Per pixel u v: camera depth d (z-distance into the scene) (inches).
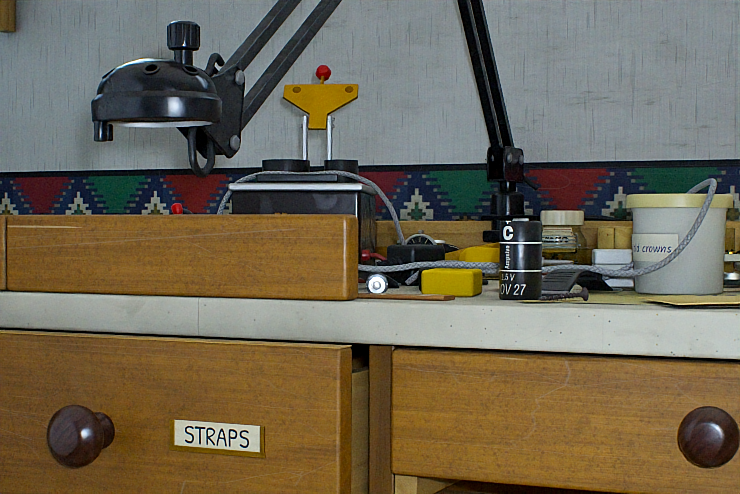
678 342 27.86
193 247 32.73
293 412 30.15
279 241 31.74
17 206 67.06
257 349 30.51
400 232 44.33
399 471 30.88
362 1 59.03
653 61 53.73
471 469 30.14
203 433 31.11
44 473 33.06
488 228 55.49
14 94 67.06
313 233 31.36
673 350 27.91
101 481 32.35
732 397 27.72
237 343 30.75
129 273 33.51
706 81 52.87
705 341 27.63
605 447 28.85
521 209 53.92
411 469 30.74
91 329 34.03
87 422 31.05
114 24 64.50
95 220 33.92
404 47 58.23
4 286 35.21
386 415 31.72
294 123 60.50
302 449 30.07
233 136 33.06
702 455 26.85
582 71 54.95
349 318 31.00
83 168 65.35
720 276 34.39
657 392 28.37
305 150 46.30
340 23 59.49
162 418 31.60
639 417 28.54
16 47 66.97
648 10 53.79
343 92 47.13
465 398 30.17
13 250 35.02
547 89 55.58
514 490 40.21
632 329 28.26
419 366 30.63
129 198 64.26
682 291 33.94
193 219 32.72
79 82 65.39
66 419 31.09
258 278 31.98
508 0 56.23
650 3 53.75
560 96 55.35
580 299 31.60
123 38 64.29
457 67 57.22
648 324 28.12
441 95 57.54
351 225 31.16
